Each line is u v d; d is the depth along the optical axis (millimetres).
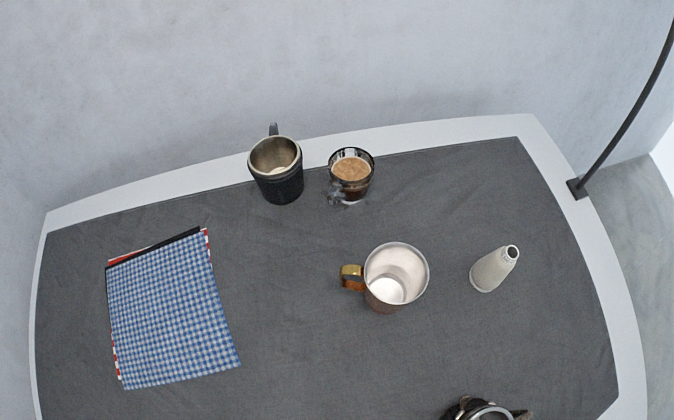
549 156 616
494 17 556
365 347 421
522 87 788
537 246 489
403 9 533
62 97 449
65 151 579
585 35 577
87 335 410
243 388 386
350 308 456
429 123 673
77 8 301
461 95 792
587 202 536
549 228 508
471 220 529
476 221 527
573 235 493
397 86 730
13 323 422
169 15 423
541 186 565
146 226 549
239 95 651
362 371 400
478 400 294
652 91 834
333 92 711
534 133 660
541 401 325
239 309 458
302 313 454
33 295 442
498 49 649
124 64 471
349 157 531
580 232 496
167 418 343
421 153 621
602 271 438
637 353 306
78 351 386
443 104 815
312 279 485
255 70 604
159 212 567
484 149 626
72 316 428
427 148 629
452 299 452
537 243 492
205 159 798
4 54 242
